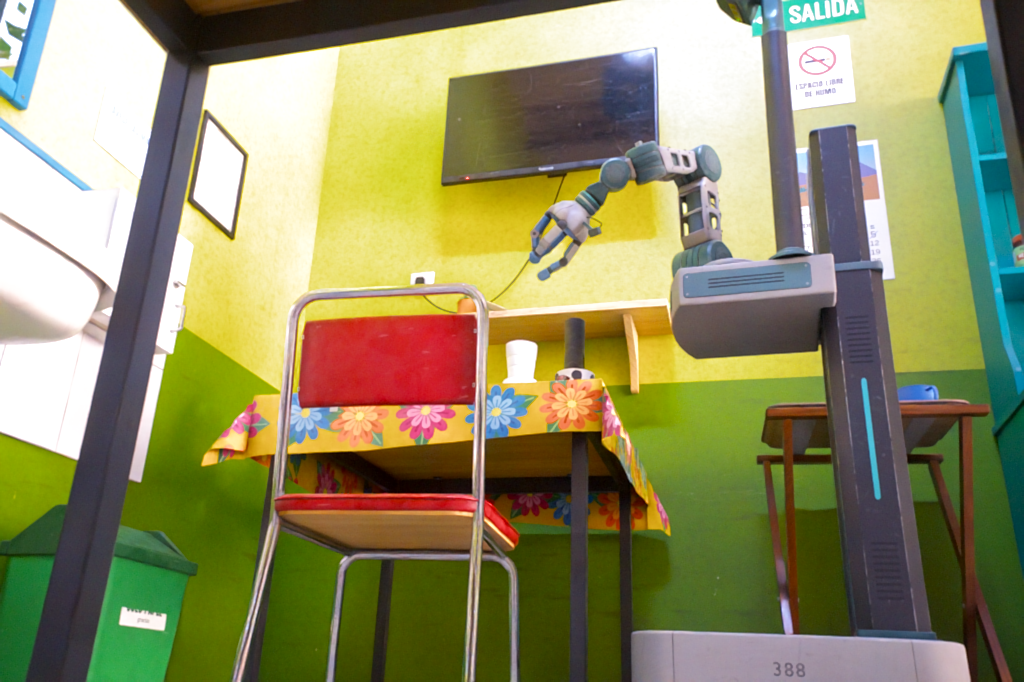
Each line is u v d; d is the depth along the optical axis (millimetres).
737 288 1676
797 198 1722
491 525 1587
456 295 3029
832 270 1636
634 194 2988
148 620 1813
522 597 2593
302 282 3165
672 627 2455
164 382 2373
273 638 2751
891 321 2605
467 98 3105
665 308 2593
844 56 2963
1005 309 2517
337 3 821
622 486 2412
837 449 1607
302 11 829
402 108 3396
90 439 708
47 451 1968
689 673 1428
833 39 2998
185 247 2276
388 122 3390
